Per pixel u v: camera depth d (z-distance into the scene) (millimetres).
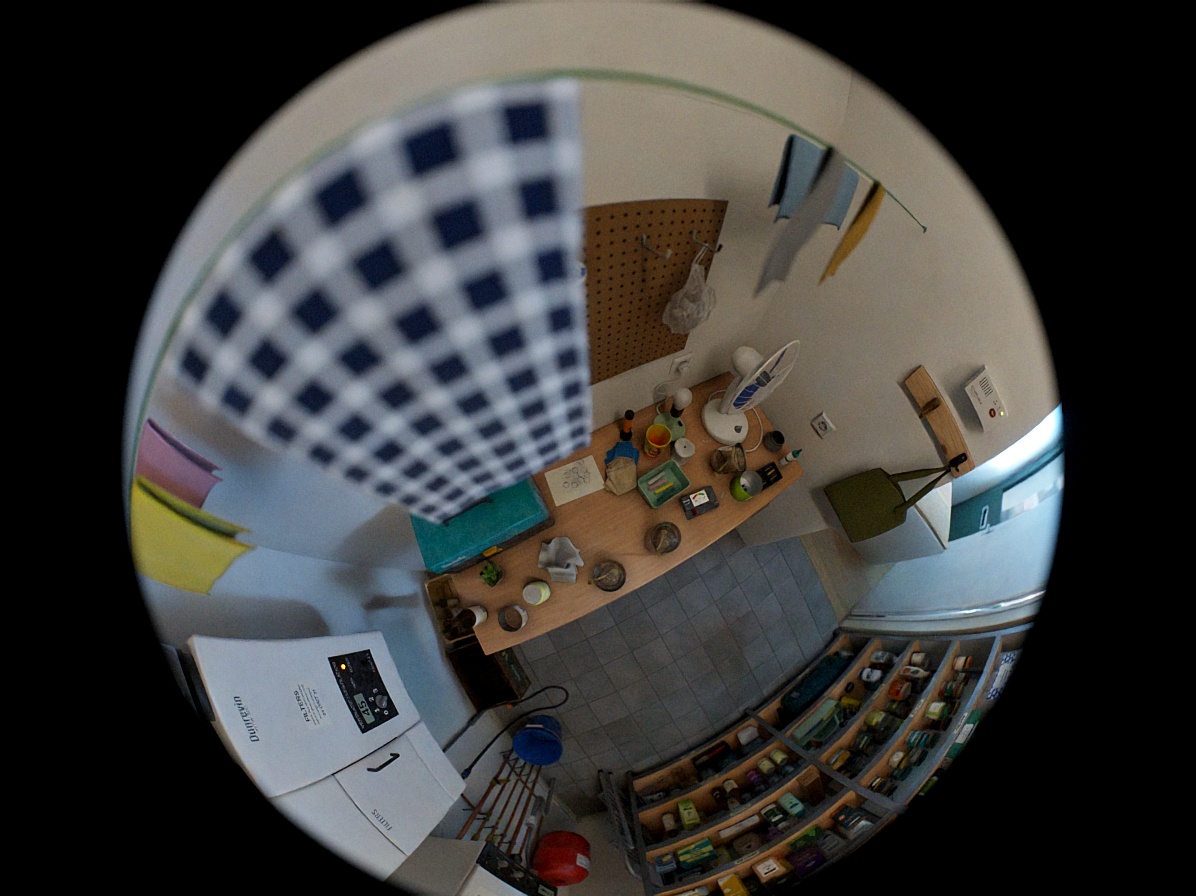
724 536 1682
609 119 191
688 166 288
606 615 1530
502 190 73
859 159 171
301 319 67
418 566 1434
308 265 53
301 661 275
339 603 759
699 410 1044
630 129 212
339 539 743
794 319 715
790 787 430
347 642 446
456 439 199
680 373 950
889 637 819
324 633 596
